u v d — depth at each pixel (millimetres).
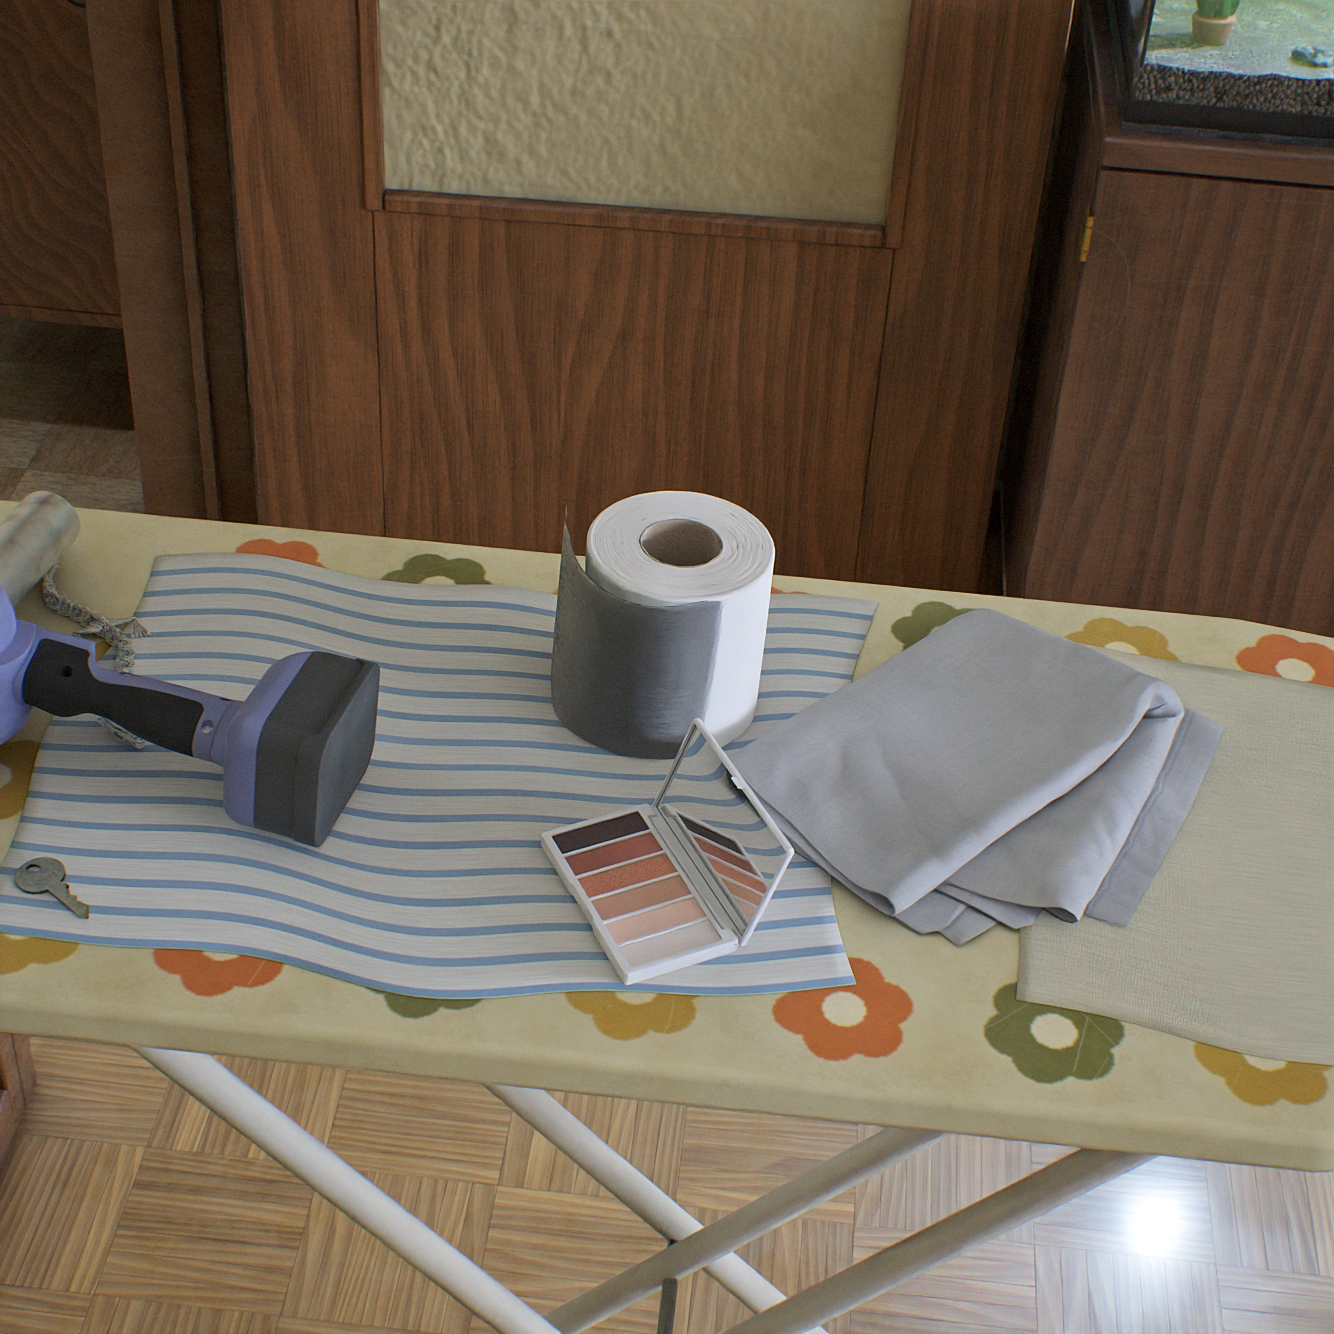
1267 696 1216
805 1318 1310
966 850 1077
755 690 1165
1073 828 1096
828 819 1099
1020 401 2685
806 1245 1992
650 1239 1989
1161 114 2129
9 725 1095
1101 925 1072
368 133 2365
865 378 2515
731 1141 2080
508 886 1073
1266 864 1111
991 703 1172
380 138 2371
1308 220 2157
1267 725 1196
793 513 2633
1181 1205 2047
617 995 1023
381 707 1173
